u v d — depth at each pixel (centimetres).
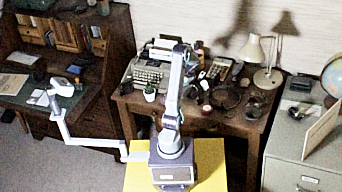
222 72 247.6
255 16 230.4
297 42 230.9
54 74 261.2
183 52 173.4
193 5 241.6
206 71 252.2
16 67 269.8
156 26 263.0
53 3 266.2
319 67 236.0
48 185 291.8
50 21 264.4
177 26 256.4
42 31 279.7
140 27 268.8
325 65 210.7
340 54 206.4
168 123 179.7
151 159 185.5
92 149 302.1
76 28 264.8
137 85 243.5
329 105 222.4
